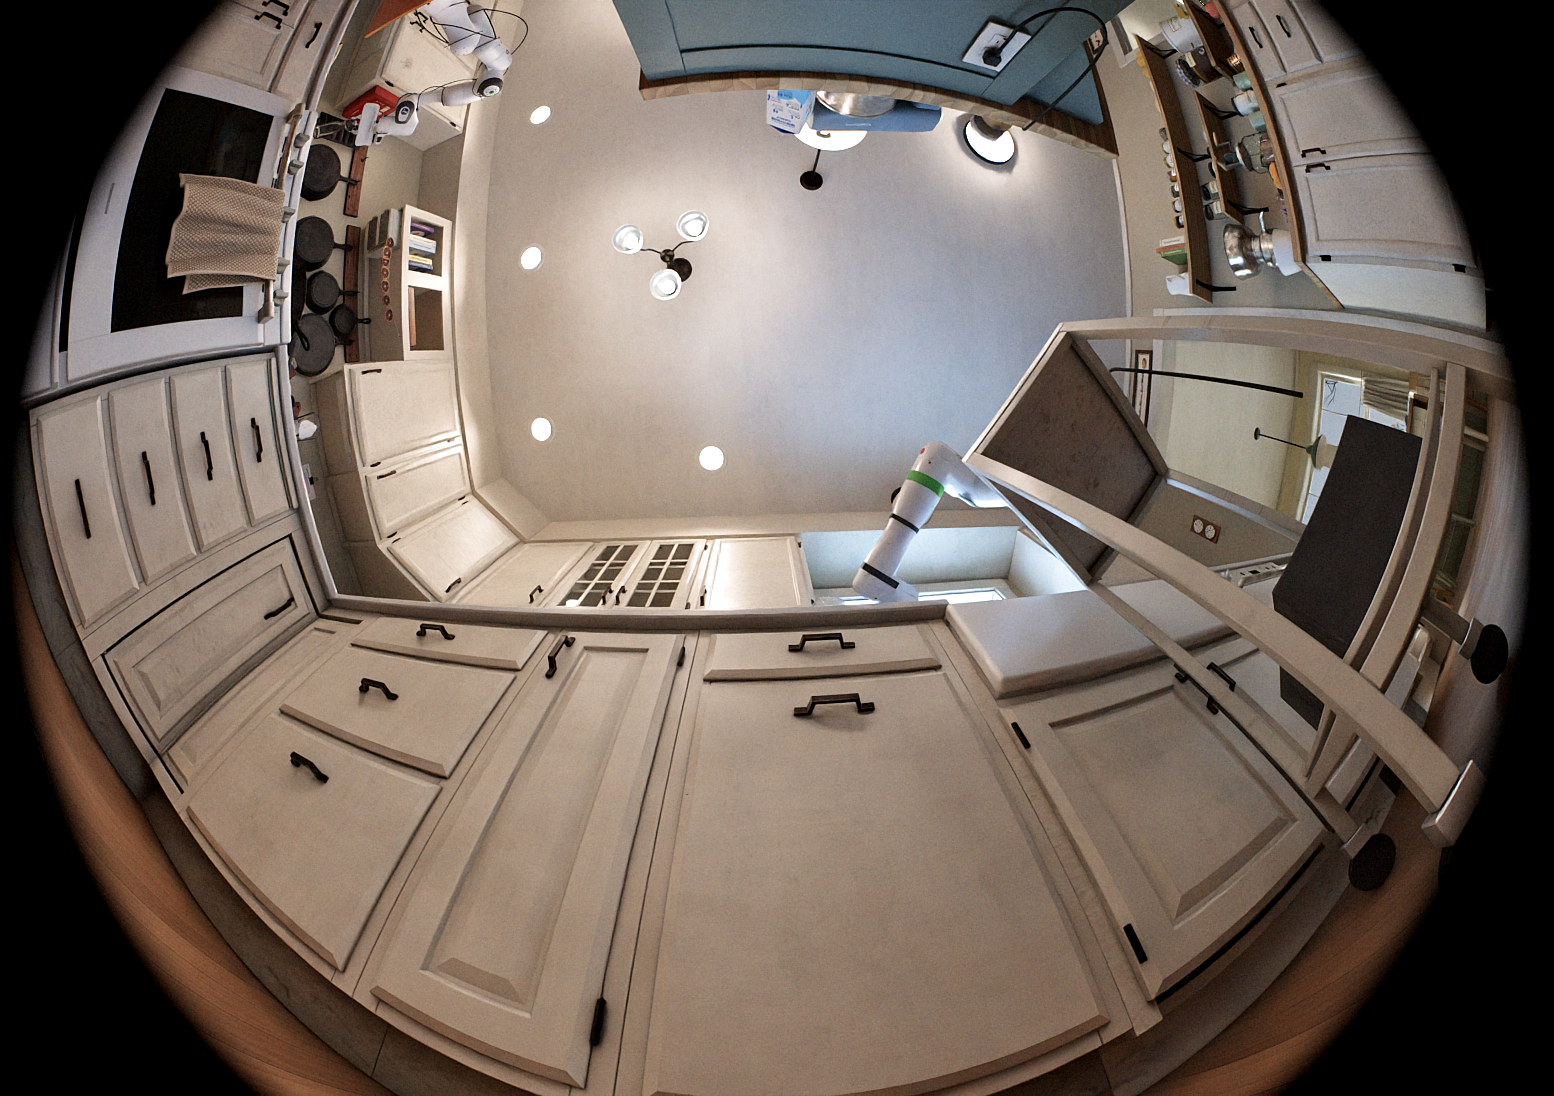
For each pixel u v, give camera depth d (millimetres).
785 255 1896
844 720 561
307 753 354
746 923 292
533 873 316
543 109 1460
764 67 431
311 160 573
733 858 364
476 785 411
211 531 399
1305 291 620
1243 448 2211
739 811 423
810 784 459
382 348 1360
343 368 1022
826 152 1675
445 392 1685
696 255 1885
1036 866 303
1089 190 1638
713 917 297
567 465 2261
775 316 2012
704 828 400
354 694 512
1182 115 804
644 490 2324
